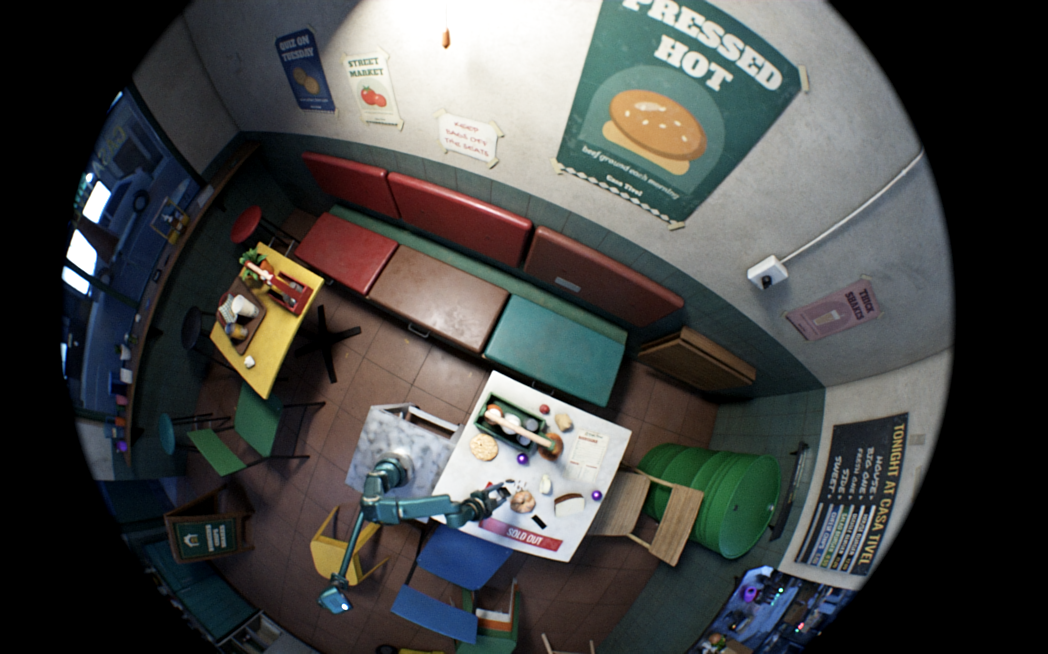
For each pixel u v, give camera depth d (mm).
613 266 930
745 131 319
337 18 318
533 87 484
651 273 919
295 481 1247
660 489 1203
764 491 722
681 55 264
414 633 912
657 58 297
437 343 1695
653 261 858
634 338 1483
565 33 327
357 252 1337
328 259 1306
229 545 662
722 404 1709
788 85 161
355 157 974
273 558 925
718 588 657
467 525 757
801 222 378
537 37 355
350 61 483
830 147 179
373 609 957
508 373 1684
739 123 314
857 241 251
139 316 512
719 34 176
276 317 903
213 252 1181
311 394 1475
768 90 205
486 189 908
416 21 354
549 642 969
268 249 995
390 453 822
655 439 1625
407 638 873
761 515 675
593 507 815
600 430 916
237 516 864
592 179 677
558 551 744
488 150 729
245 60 380
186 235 752
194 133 554
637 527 1396
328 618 797
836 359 581
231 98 610
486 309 1312
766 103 232
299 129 854
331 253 1319
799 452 718
